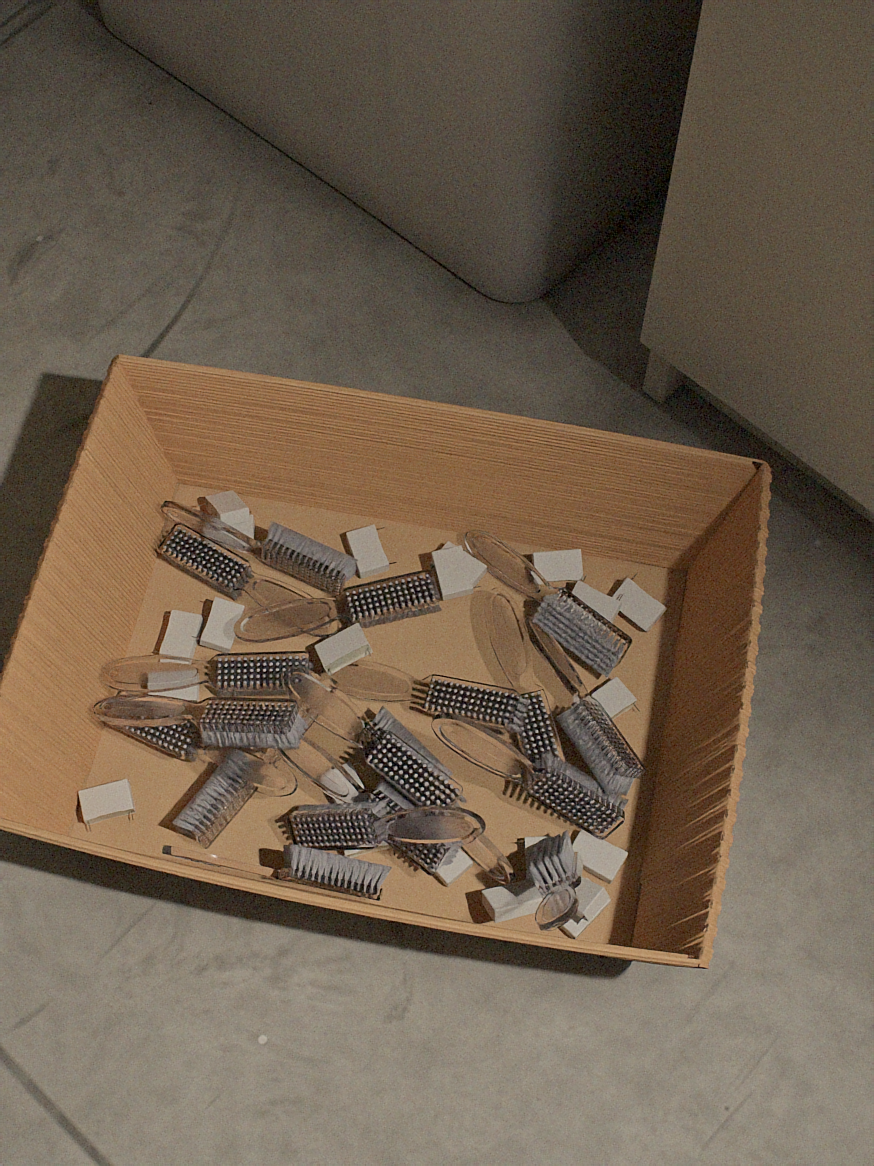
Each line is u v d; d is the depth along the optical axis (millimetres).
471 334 1060
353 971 863
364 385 1042
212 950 869
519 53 836
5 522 998
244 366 1051
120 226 1110
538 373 1045
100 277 1089
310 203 1116
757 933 869
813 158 715
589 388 1039
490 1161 813
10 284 1088
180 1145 819
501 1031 846
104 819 902
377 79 957
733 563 884
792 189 743
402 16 882
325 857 854
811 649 949
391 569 977
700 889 780
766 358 867
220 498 984
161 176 1131
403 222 1077
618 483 916
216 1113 827
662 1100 827
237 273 1088
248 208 1115
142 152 1143
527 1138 819
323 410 916
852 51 644
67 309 1076
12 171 1138
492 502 955
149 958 867
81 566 891
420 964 864
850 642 951
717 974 858
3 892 885
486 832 898
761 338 856
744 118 731
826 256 761
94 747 920
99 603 915
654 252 1092
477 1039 844
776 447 1010
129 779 915
